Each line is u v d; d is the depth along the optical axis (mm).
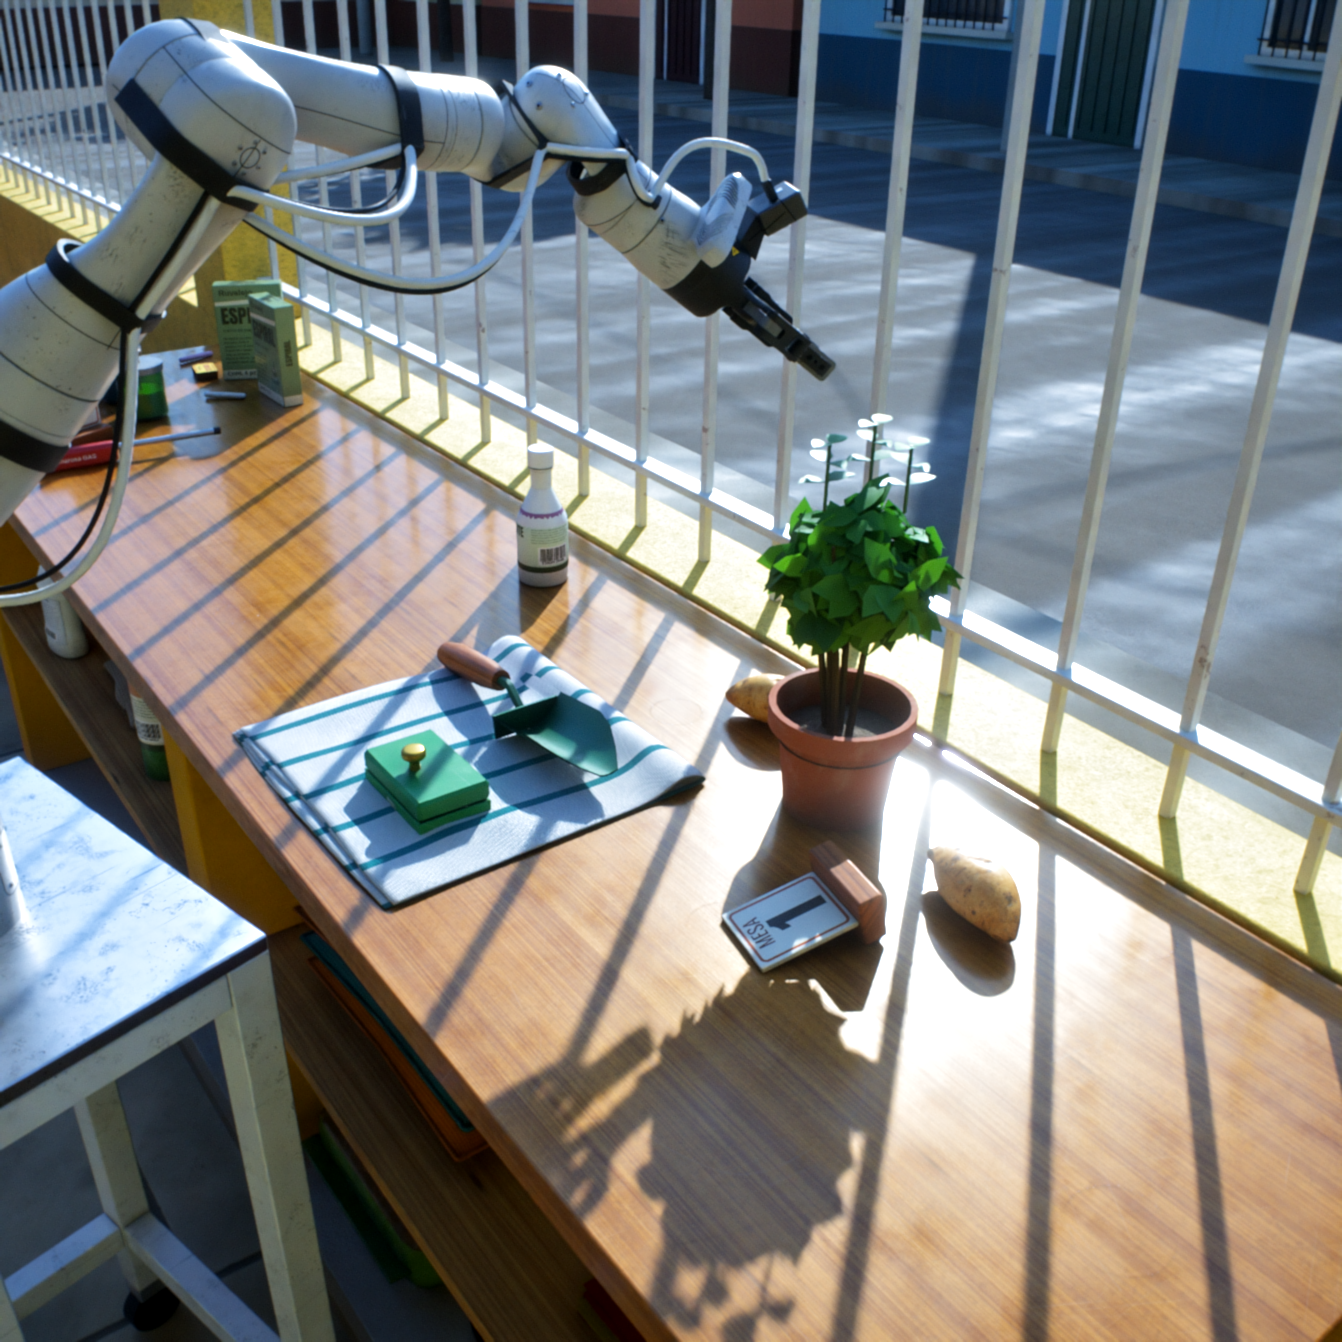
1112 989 1000
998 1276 778
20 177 4352
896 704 1194
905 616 1070
